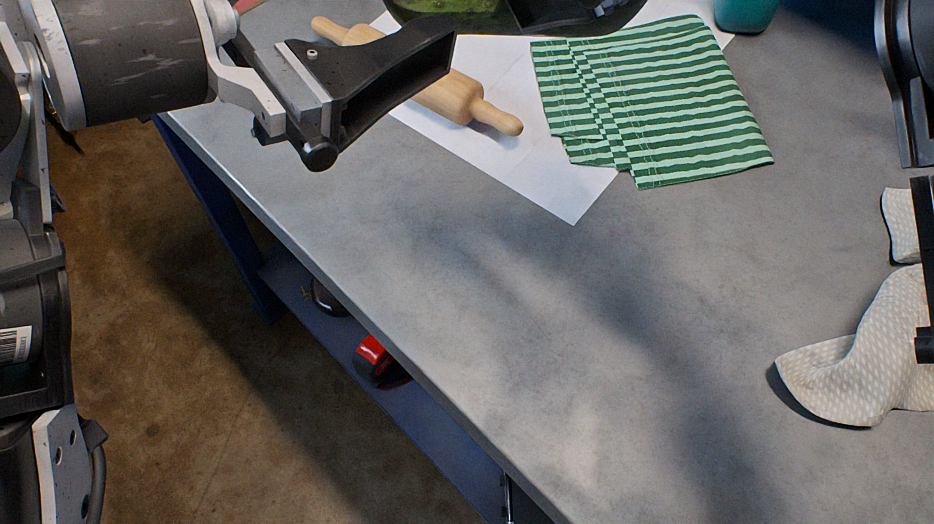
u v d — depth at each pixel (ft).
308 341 4.913
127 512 4.340
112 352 4.894
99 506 0.985
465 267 1.853
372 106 0.963
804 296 1.793
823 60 2.220
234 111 2.149
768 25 2.305
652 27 2.259
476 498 3.758
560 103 2.124
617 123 2.061
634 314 1.775
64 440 0.912
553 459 1.591
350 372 4.139
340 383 4.750
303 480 4.423
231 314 5.030
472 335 1.752
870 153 2.026
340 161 2.042
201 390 4.740
